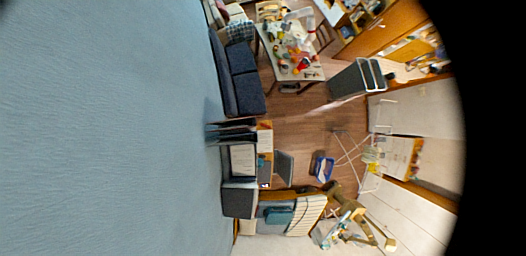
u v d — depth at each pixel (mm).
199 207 451
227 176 883
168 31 237
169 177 295
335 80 572
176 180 324
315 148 1246
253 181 765
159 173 259
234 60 1194
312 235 1008
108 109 128
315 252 638
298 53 574
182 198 341
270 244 1326
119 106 150
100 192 106
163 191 263
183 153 375
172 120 323
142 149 213
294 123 1373
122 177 156
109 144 135
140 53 164
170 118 313
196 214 417
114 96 135
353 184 760
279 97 1387
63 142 53
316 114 1115
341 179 961
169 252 215
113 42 86
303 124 1291
